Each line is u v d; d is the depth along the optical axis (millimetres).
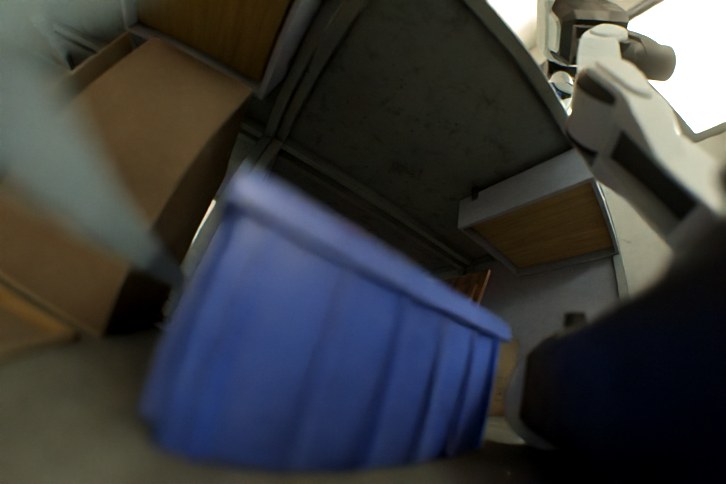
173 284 284
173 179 329
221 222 195
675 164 179
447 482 182
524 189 666
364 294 229
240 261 169
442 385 270
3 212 147
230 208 183
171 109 337
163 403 116
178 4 330
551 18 508
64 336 141
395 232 1303
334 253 208
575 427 144
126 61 289
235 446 132
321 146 894
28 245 170
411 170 892
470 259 1342
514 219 757
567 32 476
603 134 309
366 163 921
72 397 90
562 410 180
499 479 187
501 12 1675
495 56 455
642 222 722
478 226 851
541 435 227
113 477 59
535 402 267
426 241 1263
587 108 306
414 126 717
